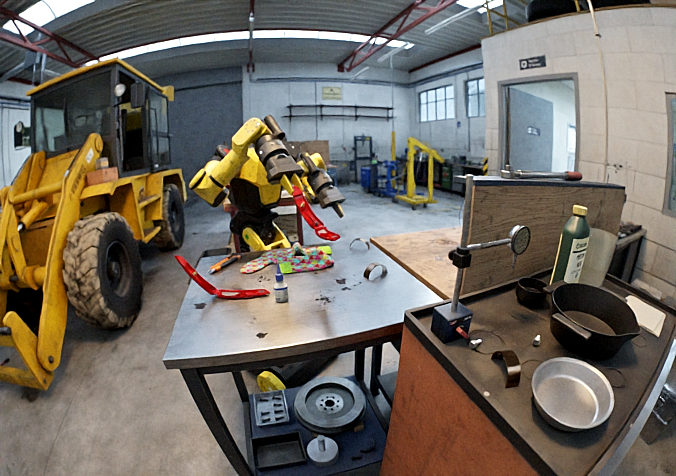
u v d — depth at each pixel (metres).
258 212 1.318
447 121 8.191
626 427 0.176
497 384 0.359
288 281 0.824
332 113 9.396
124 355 1.579
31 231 1.370
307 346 0.558
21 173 1.466
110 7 2.588
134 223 2.381
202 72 7.487
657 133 0.992
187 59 6.626
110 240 1.756
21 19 1.217
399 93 9.813
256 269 0.891
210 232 4.586
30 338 0.939
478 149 7.102
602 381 0.261
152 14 3.565
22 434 0.597
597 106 1.487
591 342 0.338
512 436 0.256
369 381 1.517
